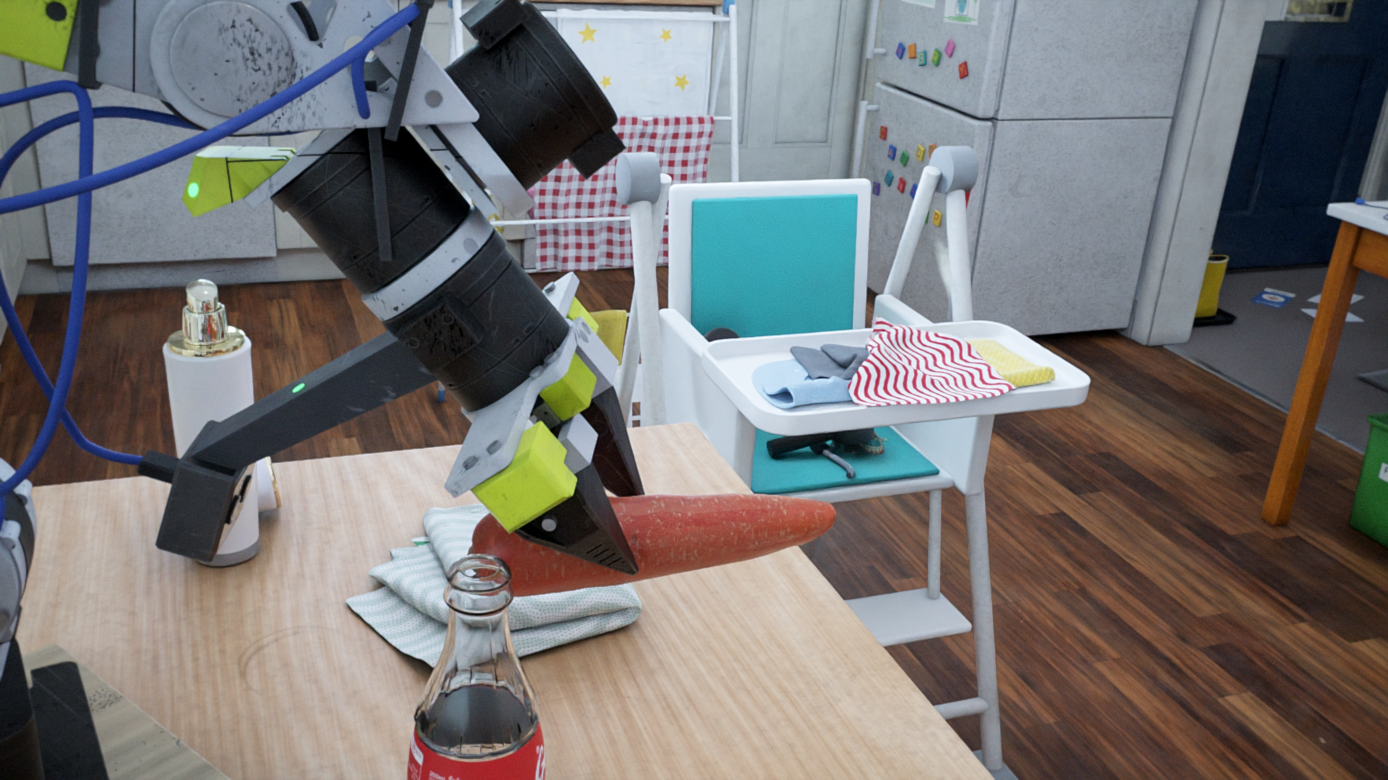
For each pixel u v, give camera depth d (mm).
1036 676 2247
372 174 450
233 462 505
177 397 712
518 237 4052
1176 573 2612
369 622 710
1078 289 3770
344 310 3706
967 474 1825
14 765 488
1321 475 3092
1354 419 3432
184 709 636
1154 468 3068
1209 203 3726
